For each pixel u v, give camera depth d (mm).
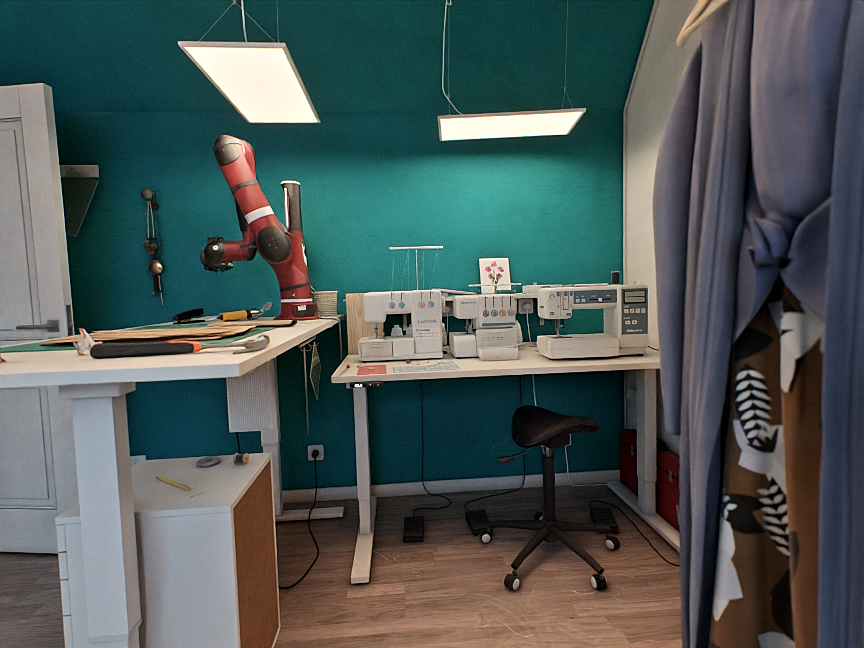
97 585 1013
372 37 2205
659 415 2295
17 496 2100
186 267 2403
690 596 709
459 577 1825
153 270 2358
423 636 1525
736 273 638
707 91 680
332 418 2512
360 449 2072
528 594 1714
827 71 479
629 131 2486
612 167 2539
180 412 2448
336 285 2467
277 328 1597
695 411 673
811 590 557
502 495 2522
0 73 2190
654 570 1836
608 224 2558
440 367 1804
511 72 2352
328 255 2454
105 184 2347
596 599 1677
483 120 2003
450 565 1905
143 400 2430
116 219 2362
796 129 510
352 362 2010
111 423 993
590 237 2555
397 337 2083
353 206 2447
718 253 644
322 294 2346
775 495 637
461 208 2491
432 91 2380
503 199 2505
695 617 694
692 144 724
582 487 2592
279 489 2303
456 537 2115
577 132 2512
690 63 731
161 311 2408
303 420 2500
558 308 1898
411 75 2324
